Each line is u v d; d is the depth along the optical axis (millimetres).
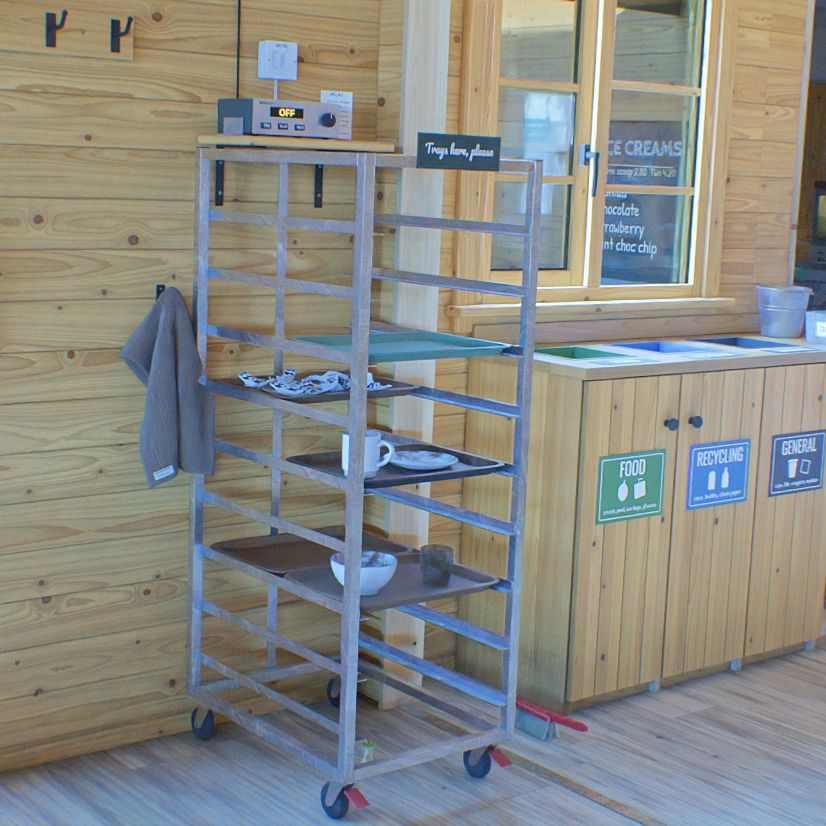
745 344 4589
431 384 3850
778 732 3863
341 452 3412
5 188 3231
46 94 3258
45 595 3428
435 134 3054
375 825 3222
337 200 3771
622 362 3874
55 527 3419
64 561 3445
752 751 3727
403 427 3813
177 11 3423
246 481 3723
